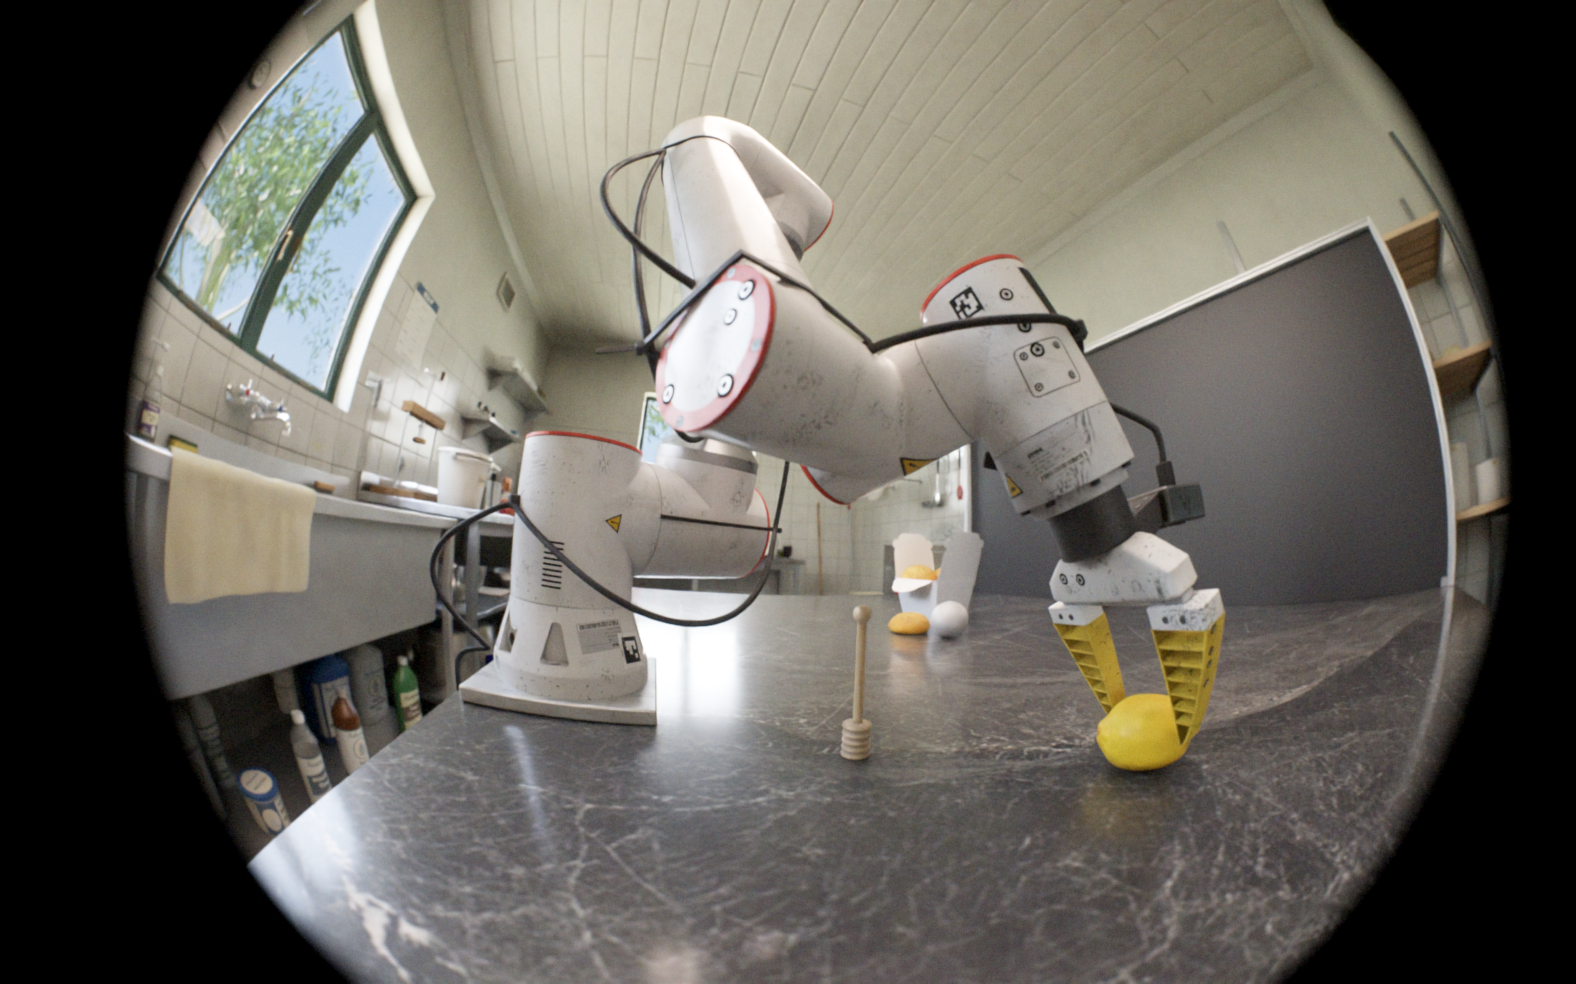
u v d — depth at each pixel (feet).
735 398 0.521
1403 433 0.740
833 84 3.814
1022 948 0.223
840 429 0.676
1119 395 3.312
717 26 2.900
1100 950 0.172
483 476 3.981
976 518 5.155
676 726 0.919
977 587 4.953
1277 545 1.760
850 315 9.575
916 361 0.773
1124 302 5.013
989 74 3.334
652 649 1.656
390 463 3.771
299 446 1.945
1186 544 2.540
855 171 5.327
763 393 0.540
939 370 0.746
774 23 2.918
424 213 3.268
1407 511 0.690
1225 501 2.243
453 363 5.249
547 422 10.178
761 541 1.513
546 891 0.270
